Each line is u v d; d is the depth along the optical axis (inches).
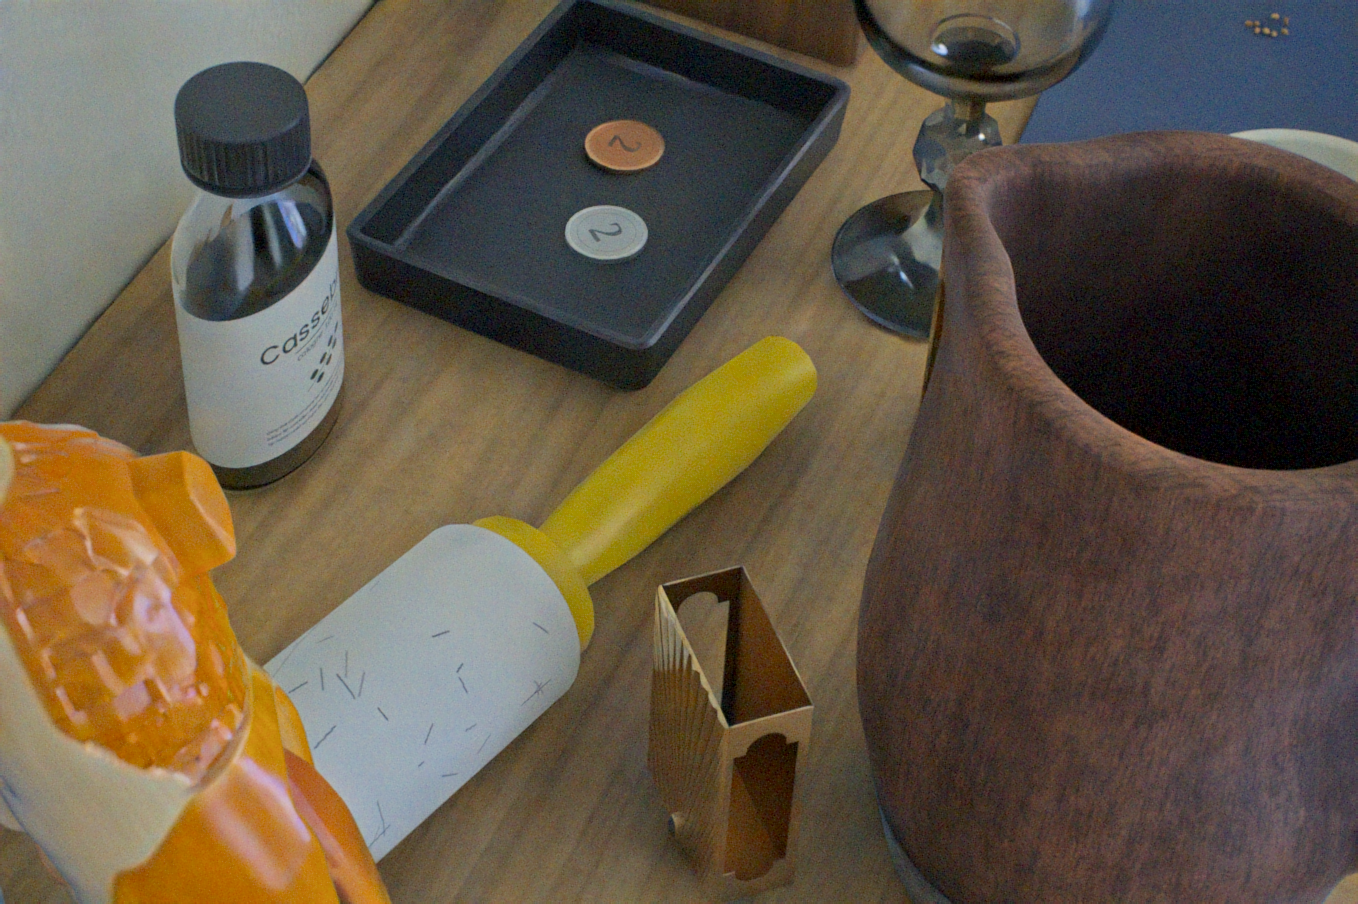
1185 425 25.33
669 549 28.88
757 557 28.86
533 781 26.66
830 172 33.36
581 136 33.39
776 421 29.39
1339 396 23.86
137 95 30.49
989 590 22.04
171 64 31.00
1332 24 35.60
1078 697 21.98
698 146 33.35
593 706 27.35
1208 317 24.14
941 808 23.54
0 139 28.07
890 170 33.44
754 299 31.69
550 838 26.19
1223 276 23.73
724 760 24.07
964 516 22.06
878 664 23.80
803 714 24.01
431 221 32.17
